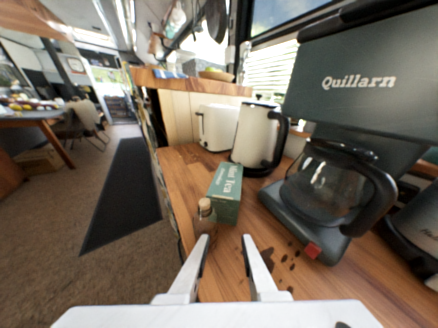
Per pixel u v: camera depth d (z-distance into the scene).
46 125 1.428
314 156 0.188
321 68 0.137
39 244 0.898
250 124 0.323
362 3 0.093
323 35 0.131
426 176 0.272
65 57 2.872
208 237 0.105
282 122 0.263
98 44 3.173
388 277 0.180
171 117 0.516
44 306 0.654
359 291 0.164
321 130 0.281
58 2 1.627
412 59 0.090
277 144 0.286
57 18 1.975
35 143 2.093
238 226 0.232
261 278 0.066
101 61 3.929
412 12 0.086
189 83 0.500
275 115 0.280
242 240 0.104
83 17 1.941
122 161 1.977
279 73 0.596
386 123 0.106
